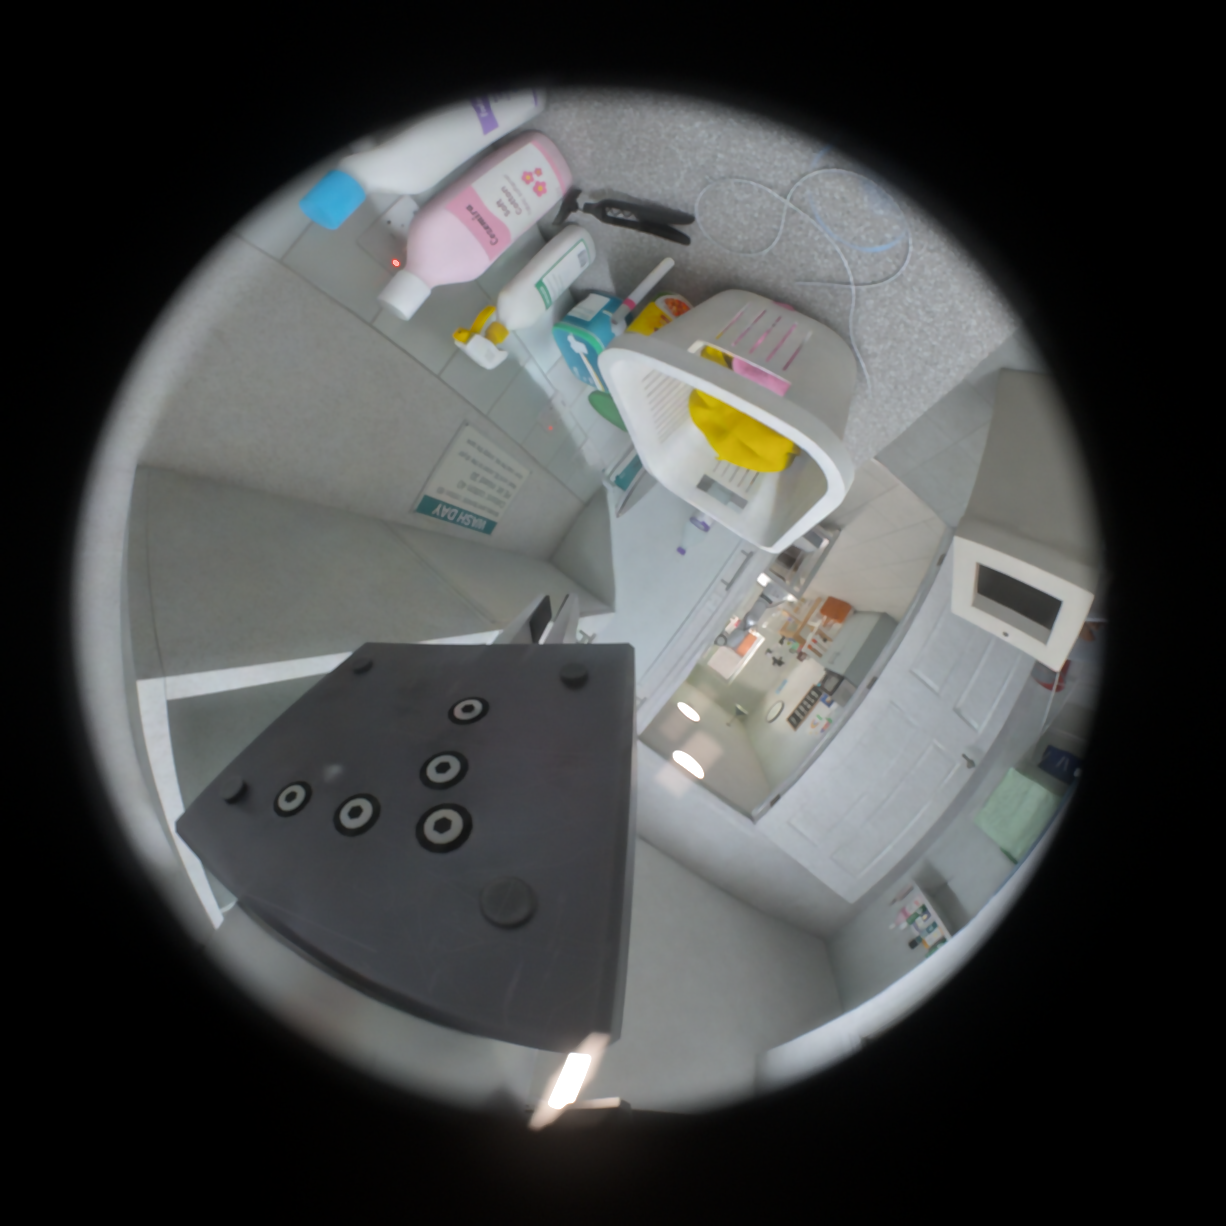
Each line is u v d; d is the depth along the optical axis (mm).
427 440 522
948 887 879
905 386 257
